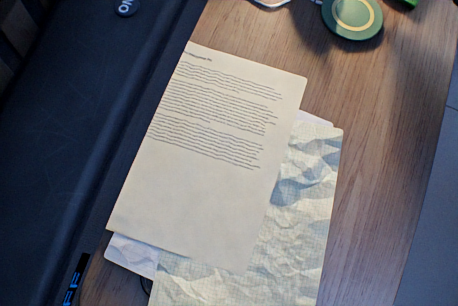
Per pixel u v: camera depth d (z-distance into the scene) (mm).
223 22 708
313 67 691
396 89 686
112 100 301
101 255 615
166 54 327
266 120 666
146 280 608
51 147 292
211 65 687
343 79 687
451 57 703
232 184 642
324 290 609
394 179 649
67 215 282
